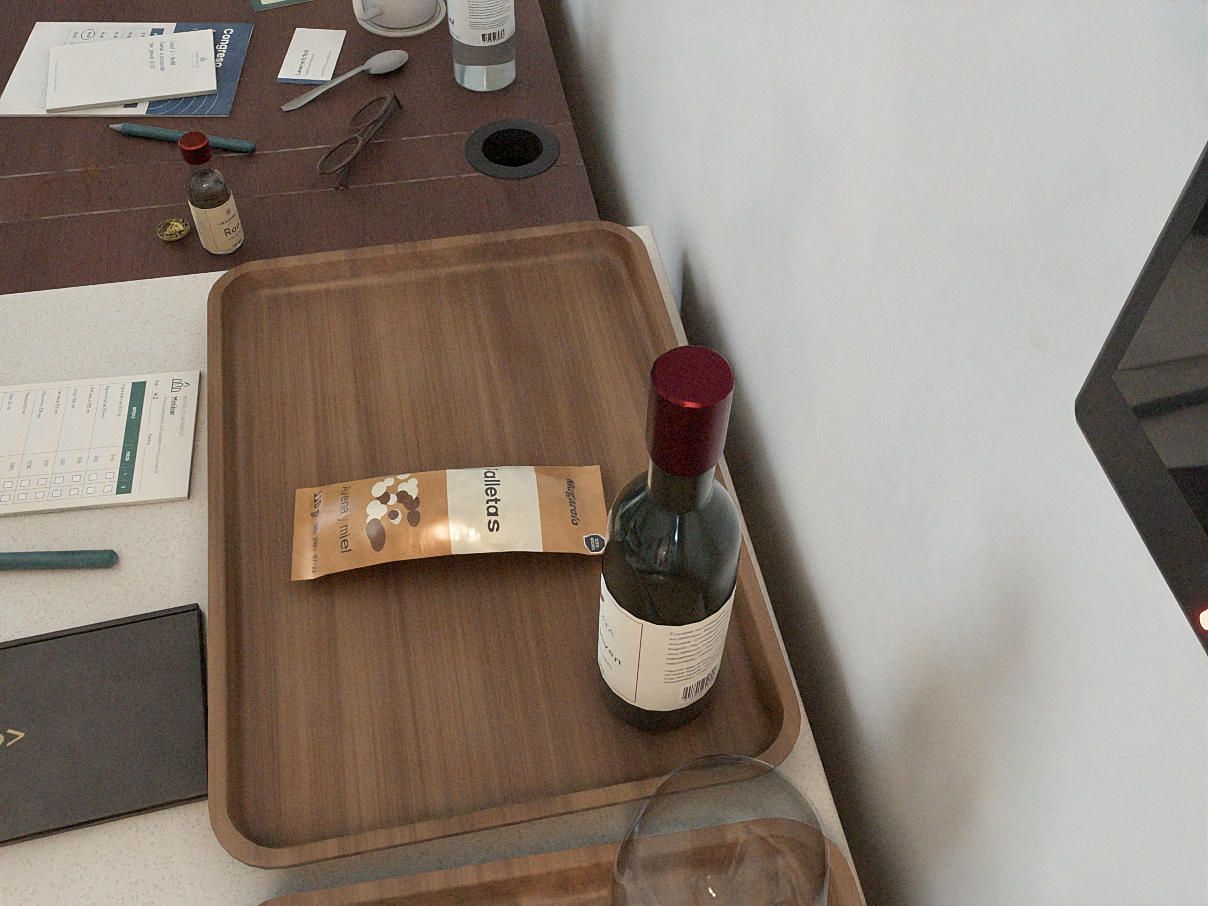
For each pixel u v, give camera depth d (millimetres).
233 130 1067
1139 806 351
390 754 593
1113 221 324
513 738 600
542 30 1177
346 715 605
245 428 719
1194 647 314
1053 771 401
